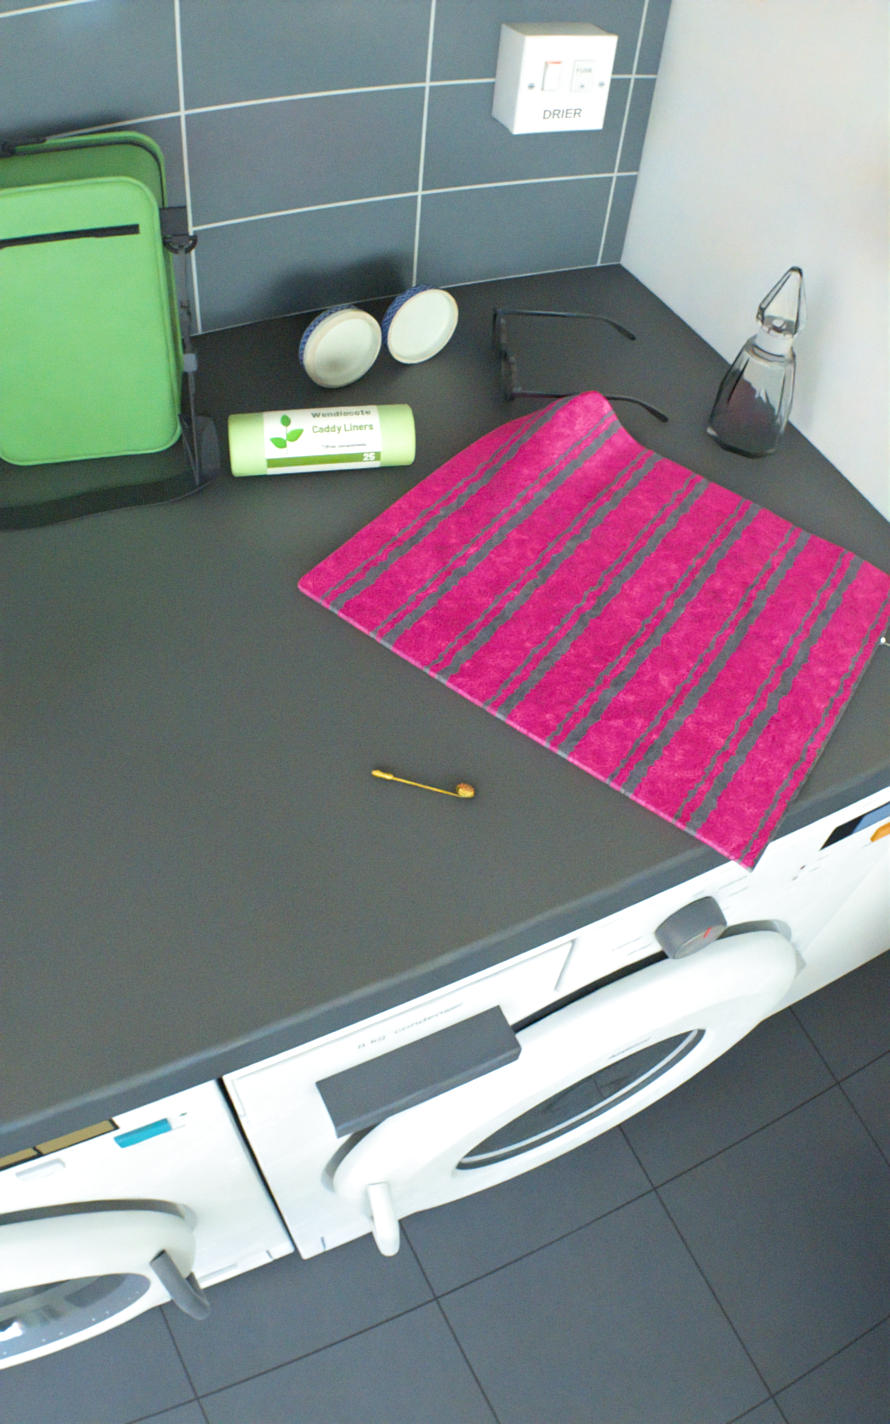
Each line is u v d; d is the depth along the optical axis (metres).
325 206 0.814
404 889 0.561
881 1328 1.265
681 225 0.899
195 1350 1.183
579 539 0.735
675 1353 1.236
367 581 0.689
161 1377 1.155
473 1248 1.305
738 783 0.620
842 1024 1.549
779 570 0.739
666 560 0.731
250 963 0.525
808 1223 1.356
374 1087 0.647
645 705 0.649
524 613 0.686
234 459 0.717
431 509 0.739
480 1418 1.168
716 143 0.811
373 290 0.905
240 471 0.728
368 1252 1.288
